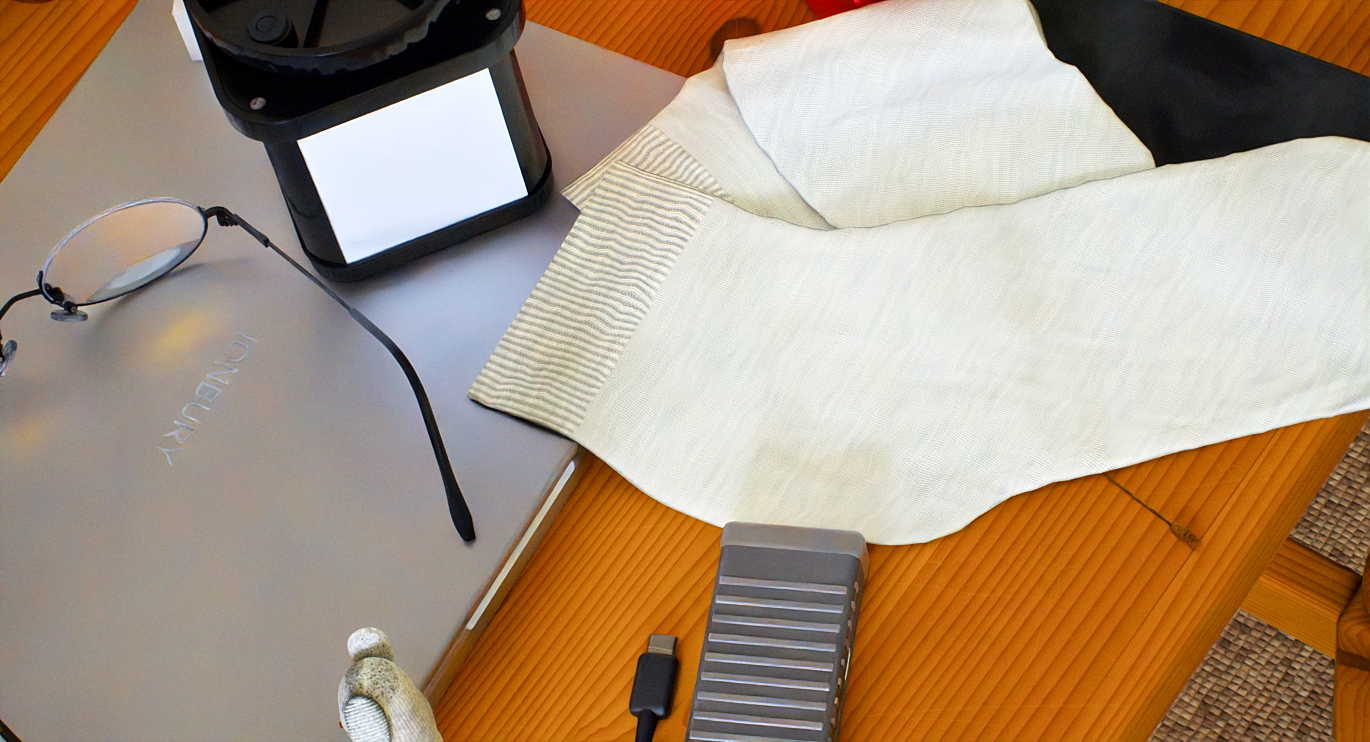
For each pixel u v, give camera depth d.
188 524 0.975
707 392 0.988
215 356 1.006
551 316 0.993
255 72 0.945
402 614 0.948
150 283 1.024
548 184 1.015
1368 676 1.515
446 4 0.931
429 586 0.952
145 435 0.994
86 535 0.978
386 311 1.006
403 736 0.839
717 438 0.984
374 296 1.009
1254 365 0.972
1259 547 0.952
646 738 0.932
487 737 0.945
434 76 0.941
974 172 1.007
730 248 0.999
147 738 0.938
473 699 0.952
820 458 0.974
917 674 0.936
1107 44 1.032
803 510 0.965
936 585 0.951
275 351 1.003
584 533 0.976
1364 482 1.802
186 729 0.938
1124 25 1.035
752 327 0.994
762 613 0.934
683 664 0.948
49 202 1.047
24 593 0.970
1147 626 0.934
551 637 0.959
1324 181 0.989
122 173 1.049
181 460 0.987
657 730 0.938
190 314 1.015
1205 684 1.751
